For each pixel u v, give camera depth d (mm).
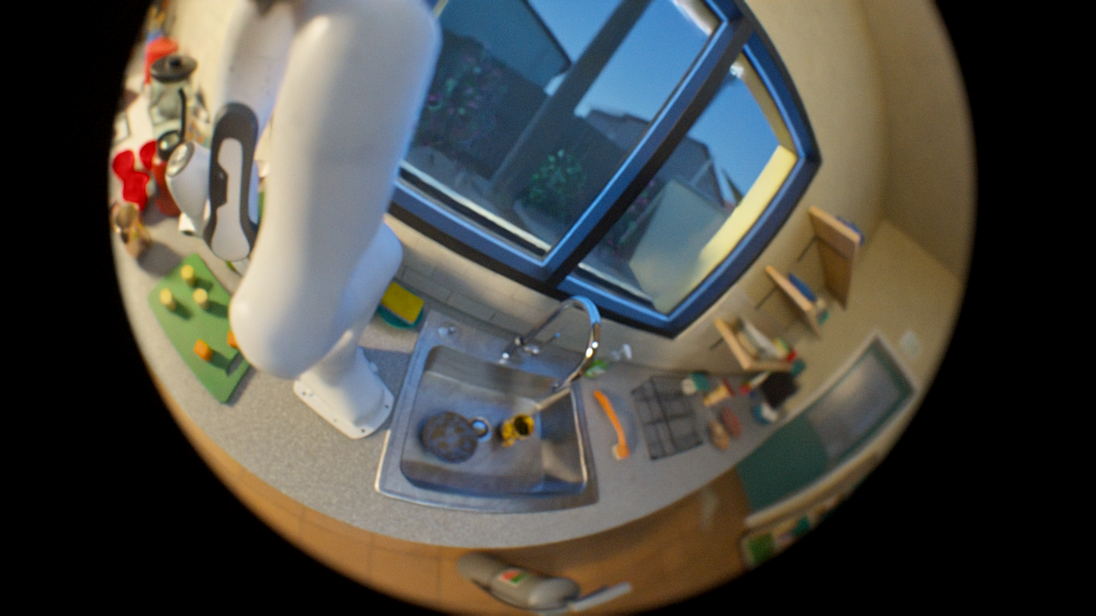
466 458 360
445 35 3635
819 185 628
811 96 486
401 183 612
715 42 487
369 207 149
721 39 467
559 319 711
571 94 2933
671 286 1045
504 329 707
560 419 560
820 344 1168
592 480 346
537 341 738
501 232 827
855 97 478
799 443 673
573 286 724
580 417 535
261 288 101
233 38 78
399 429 288
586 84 2908
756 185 874
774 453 825
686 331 834
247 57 100
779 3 376
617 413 602
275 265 109
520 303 671
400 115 133
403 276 614
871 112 504
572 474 378
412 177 749
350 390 246
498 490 331
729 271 779
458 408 519
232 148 119
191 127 202
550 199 4971
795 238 722
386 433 265
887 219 885
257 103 133
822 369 982
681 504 677
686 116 501
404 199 569
